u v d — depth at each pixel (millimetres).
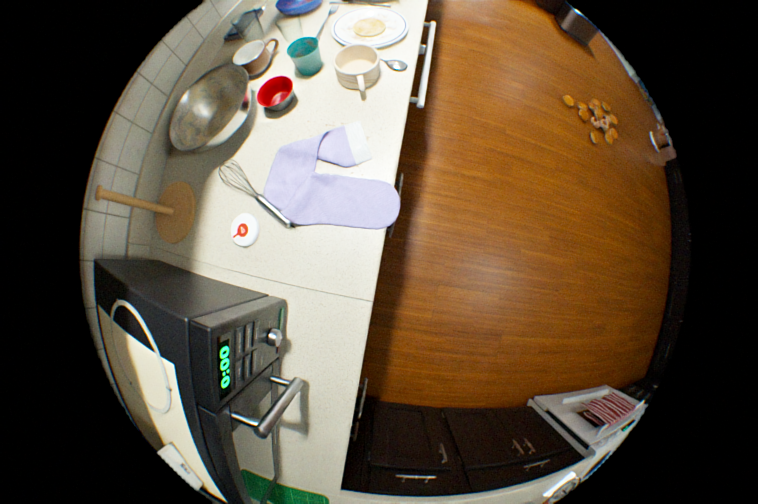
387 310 1474
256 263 568
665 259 1480
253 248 569
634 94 1544
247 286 567
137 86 303
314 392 559
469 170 1499
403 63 576
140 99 355
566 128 1512
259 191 574
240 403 345
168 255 569
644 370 1442
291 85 529
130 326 265
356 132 573
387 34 583
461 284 1478
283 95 576
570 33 1509
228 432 290
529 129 1509
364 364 1464
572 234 1487
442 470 770
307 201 558
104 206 346
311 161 567
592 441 672
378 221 567
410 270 1481
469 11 1550
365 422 1106
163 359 264
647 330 1458
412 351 1466
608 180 1500
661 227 1490
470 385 1458
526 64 1530
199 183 575
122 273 306
